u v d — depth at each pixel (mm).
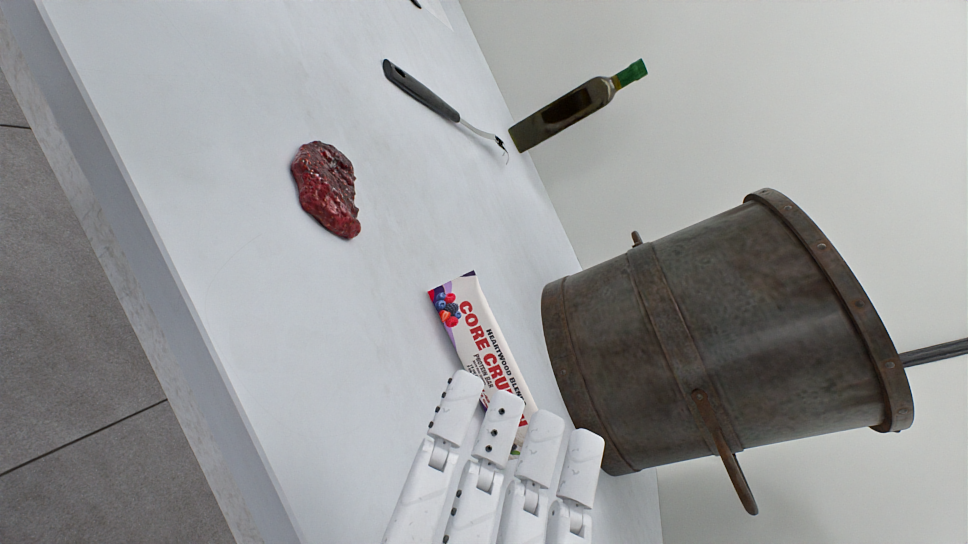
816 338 385
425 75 518
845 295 371
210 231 180
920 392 682
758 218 454
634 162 862
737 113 785
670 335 438
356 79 353
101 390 743
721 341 418
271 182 222
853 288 369
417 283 309
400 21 517
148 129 174
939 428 602
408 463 227
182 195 175
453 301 305
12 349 672
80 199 187
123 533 697
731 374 415
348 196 264
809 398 401
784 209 431
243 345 172
